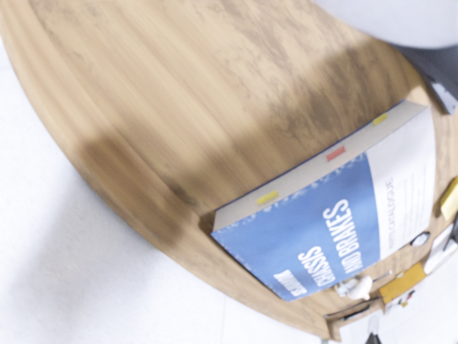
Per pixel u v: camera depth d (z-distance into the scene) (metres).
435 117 0.144
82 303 0.087
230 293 0.200
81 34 0.133
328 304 0.360
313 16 0.123
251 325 0.219
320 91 0.158
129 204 0.152
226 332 0.177
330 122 0.171
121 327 0.098
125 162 0.175
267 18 0.130
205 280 0.188
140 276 0.147
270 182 0.203
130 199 0.156
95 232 0.134
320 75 0.150
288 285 0.235
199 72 0.158
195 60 0.153
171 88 0.166
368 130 0.157
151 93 0.169
